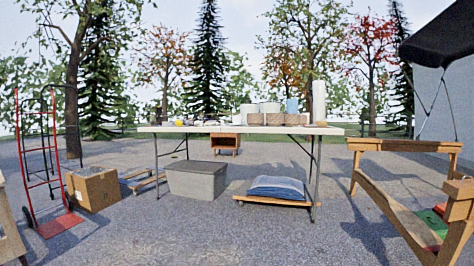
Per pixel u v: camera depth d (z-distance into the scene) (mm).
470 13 366
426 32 868
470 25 452
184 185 1857
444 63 1166
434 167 2289
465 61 1689
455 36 680
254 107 1629
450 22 582
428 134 3400
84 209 1354
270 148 5076
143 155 4156
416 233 540
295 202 1473
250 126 1405
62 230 989
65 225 1062
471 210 267
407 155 3477
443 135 2756
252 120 1421
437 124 2993
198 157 3966
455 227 319
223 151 4689
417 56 1257
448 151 1279
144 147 5427
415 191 1556
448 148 1277
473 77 1553
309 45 6195
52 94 1117
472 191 260
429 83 3177
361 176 1489
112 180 1601
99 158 3706
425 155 3310
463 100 1970
